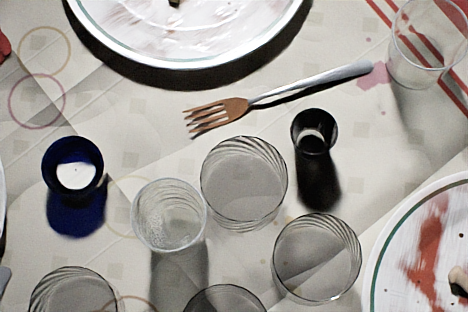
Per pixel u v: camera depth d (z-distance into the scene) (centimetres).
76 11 101.5
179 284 98.2
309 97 101.8
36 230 99.5
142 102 101.9
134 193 100.1
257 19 101.7
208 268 98.5
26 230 99.5
